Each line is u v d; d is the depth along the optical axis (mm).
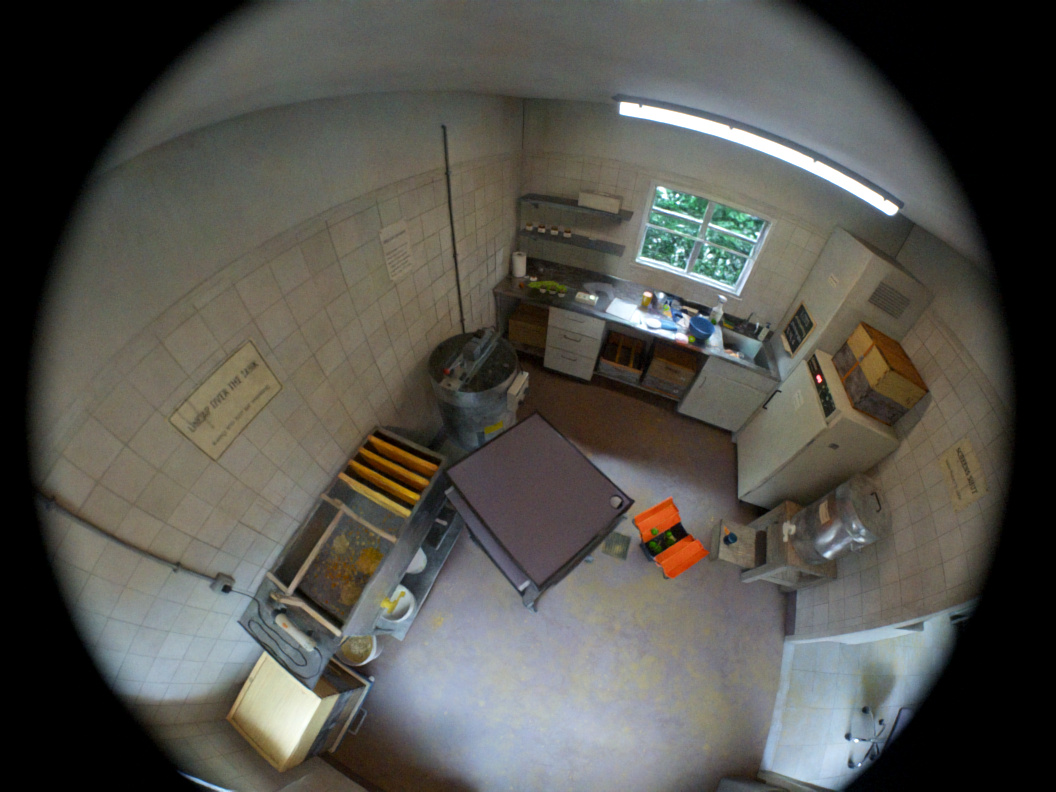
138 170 319
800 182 1451
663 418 2923
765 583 1890
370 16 181
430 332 2016
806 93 242
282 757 716
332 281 1140
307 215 899
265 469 1085
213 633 850
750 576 1828
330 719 1042
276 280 893
